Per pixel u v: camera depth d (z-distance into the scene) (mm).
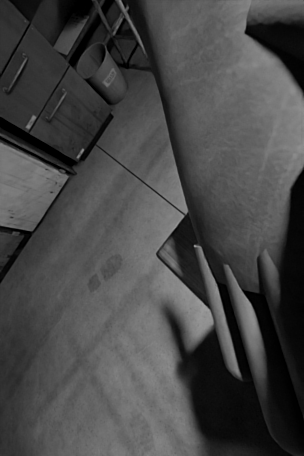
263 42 55
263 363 93
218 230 93
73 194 1621
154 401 1076
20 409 1464
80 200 1575
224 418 931
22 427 1427
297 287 65
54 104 1222
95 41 1729
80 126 1395
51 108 1224
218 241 96
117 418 1146
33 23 1421
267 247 71
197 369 1015
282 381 90
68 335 1396
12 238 1582
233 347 118
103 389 1214
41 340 1494
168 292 1147
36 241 1714
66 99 1247
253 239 75
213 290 119
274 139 58
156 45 105
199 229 112
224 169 79
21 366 1534
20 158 1306
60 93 1209
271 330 90
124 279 1284
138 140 1433
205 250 114
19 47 990
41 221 1732
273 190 62
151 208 1291
